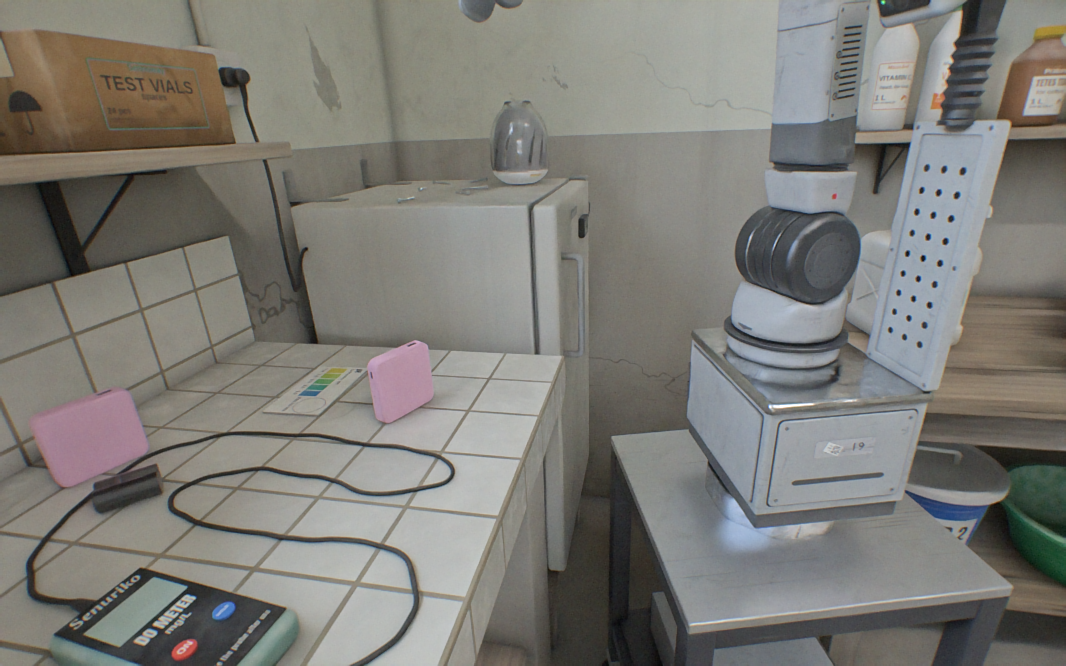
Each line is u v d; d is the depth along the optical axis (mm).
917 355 647
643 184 1439
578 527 1718
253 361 915
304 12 1117
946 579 674
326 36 1194
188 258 851
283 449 656
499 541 524
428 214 971
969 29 524
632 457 942
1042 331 1143
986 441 956
